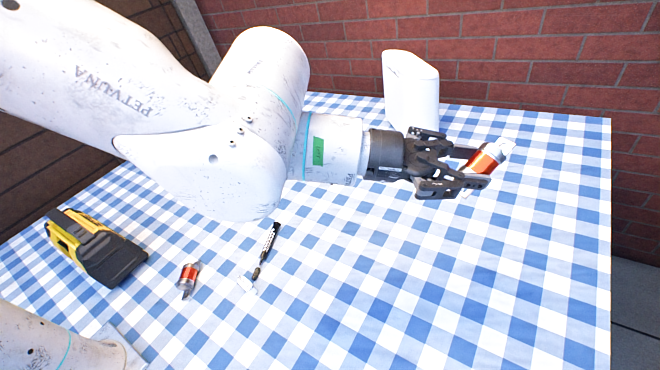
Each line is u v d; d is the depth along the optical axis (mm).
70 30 186
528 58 926
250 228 814
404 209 748
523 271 573
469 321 529
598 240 587
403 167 391
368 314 576
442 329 529
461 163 826
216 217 266
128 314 693
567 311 508
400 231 702
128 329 663
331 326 574
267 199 239
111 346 615
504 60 964
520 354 478
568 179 710
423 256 642
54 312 744
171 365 584
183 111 211
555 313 510
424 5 977
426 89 788
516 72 969
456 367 483
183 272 701
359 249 689
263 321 610
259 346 575
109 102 197
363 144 388
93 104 196
